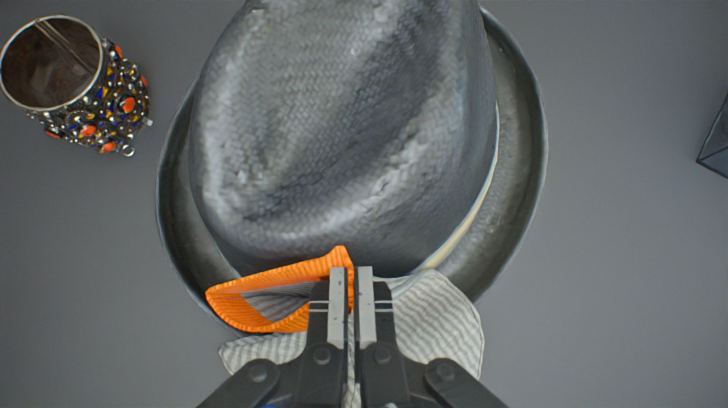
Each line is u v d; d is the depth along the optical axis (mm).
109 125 318
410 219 227
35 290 322
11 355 312
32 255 327
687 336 307
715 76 348
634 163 334
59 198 336
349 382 276
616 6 363
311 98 241
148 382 307
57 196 337
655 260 319
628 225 324
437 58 224
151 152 343
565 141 339
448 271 317
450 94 216
